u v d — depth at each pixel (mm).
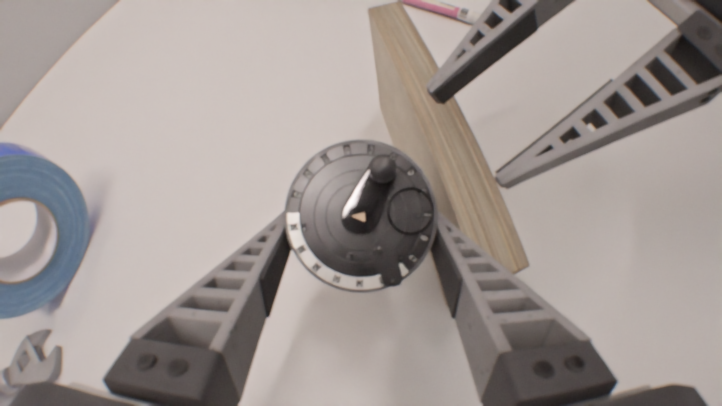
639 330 191
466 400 189
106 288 236
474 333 74
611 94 80
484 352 67
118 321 224
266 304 89
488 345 65
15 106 367
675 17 74
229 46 342
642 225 222
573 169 247
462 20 324
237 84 313
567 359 54
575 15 330
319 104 292
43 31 357
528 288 80
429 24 328
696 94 64
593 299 205
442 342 206
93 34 415
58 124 332
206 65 332
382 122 278
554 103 276
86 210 243
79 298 234
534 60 299
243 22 359
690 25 64
